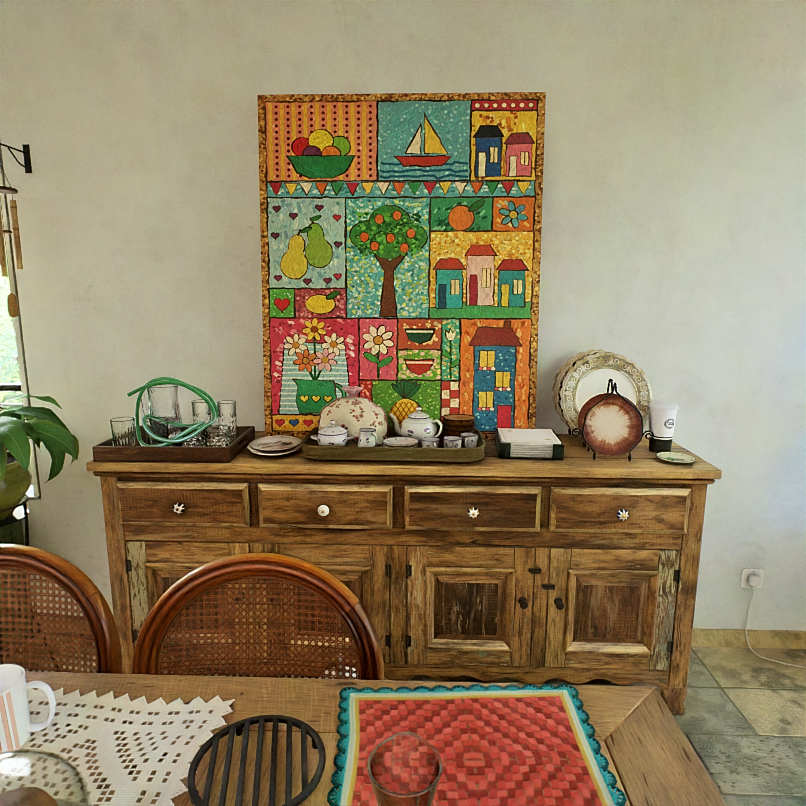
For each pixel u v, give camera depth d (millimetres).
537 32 2001
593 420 1927
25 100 2099
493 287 2081
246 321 2216
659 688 2127
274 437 2082
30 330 2251
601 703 922
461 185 2044
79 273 2205
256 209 2140
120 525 1924
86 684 964
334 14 2013
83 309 2229
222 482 1883
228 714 896
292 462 1862
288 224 2080
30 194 2158
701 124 2036
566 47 2006
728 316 2151
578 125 2050
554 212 2106
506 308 2088
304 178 2060
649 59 2004
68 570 1051
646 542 1873
